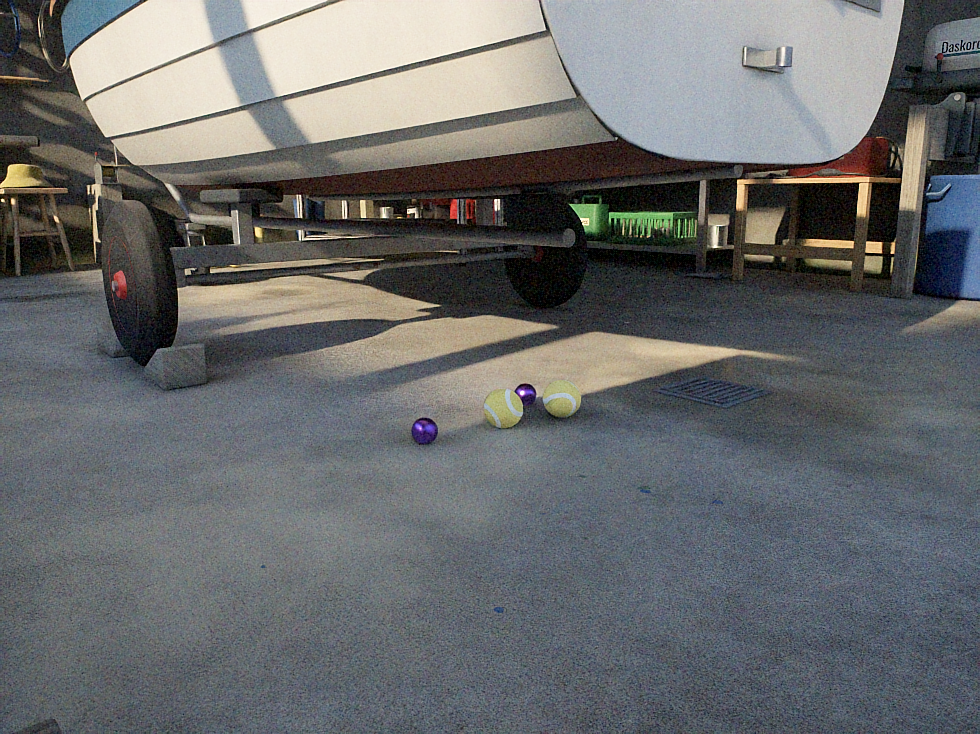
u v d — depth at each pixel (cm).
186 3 127.8
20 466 108.7
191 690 58.8
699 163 114.1
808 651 63.1
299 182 161.2
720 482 100.6
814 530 85.8
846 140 138.1
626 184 139.5
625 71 95.6
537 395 145.2
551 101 93.6
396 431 123.8
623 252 449.5
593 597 72.2
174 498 96.8
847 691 57.8
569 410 127.5
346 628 67.3
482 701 57.4
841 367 166.0
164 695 58.1
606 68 93.2
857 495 95.6
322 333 213.3
